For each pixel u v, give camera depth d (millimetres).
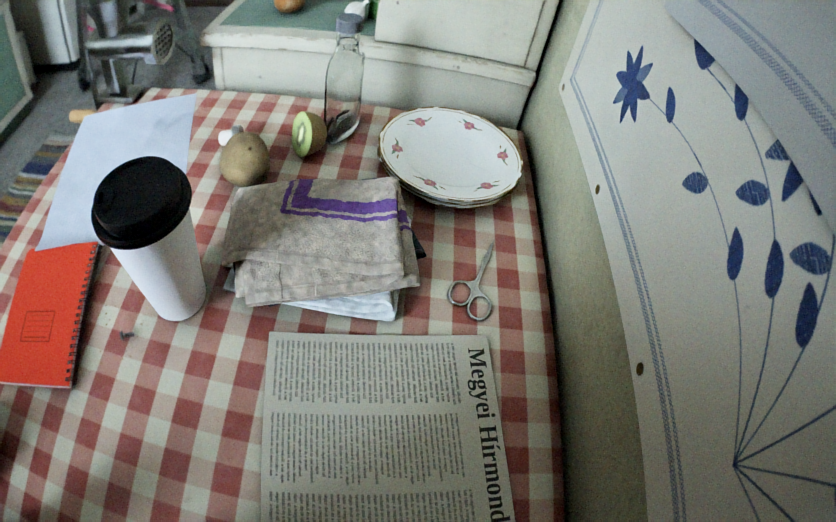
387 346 420
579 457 362
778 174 180
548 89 611
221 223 483
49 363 322
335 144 597
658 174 307
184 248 339
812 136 148
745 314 197
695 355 235
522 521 333
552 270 519
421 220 533
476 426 382
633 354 309
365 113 652
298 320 426
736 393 190
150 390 348
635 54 350
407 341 427
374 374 400
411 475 345
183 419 340
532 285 498
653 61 319
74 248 410
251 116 612
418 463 353
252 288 403
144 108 596
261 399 369
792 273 165
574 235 469
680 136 279
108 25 483
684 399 236
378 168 579
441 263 498
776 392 161
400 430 370
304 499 316
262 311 425
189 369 371
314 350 404
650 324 293
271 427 350
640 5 338
